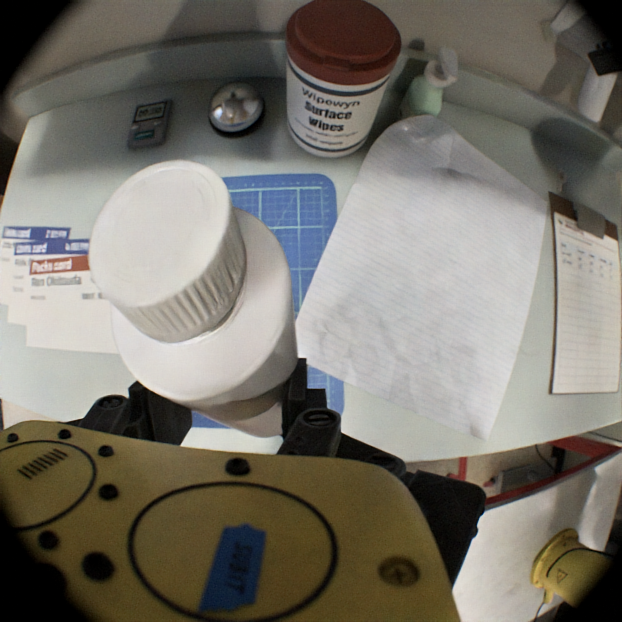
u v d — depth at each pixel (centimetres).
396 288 43.6
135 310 5.2
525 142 48.7
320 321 41.2
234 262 6.4
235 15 34.5
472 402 43.0
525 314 45.0
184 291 5.3
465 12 30.7
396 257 44.0
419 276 44.1
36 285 38.7
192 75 43.3
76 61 34.9
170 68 40.7
